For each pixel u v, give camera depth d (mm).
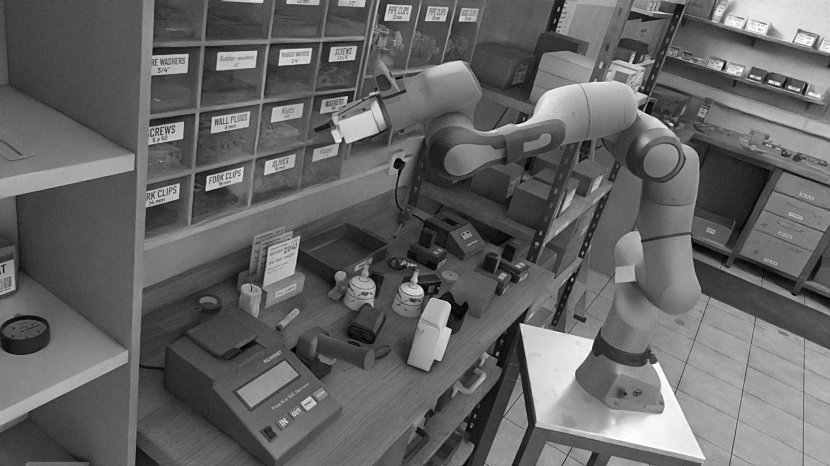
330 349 1231
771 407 3215
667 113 4323
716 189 5211
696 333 3740
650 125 1194
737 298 4311
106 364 917
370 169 1955
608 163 3958
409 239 1987
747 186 5083
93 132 833
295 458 1114
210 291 1499
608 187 2715
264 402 1131
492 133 1117
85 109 836
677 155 1170
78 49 808
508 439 2565
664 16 3897
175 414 1140
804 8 4569
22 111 841
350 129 1145
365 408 1266
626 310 1440
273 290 1480
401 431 1262
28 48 867
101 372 916
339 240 1866
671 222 1298
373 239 1841
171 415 1136
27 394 828
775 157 4469
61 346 919
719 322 3935
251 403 1115
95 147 794
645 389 1498
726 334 3814
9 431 1170
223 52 1051
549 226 2016
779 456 2871
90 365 899
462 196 2227
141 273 894
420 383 1374
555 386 1512
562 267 2732
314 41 1240
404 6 1492
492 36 2351
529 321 2899
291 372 1208
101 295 944
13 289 991
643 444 1396
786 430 3065
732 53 4884
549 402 1452
